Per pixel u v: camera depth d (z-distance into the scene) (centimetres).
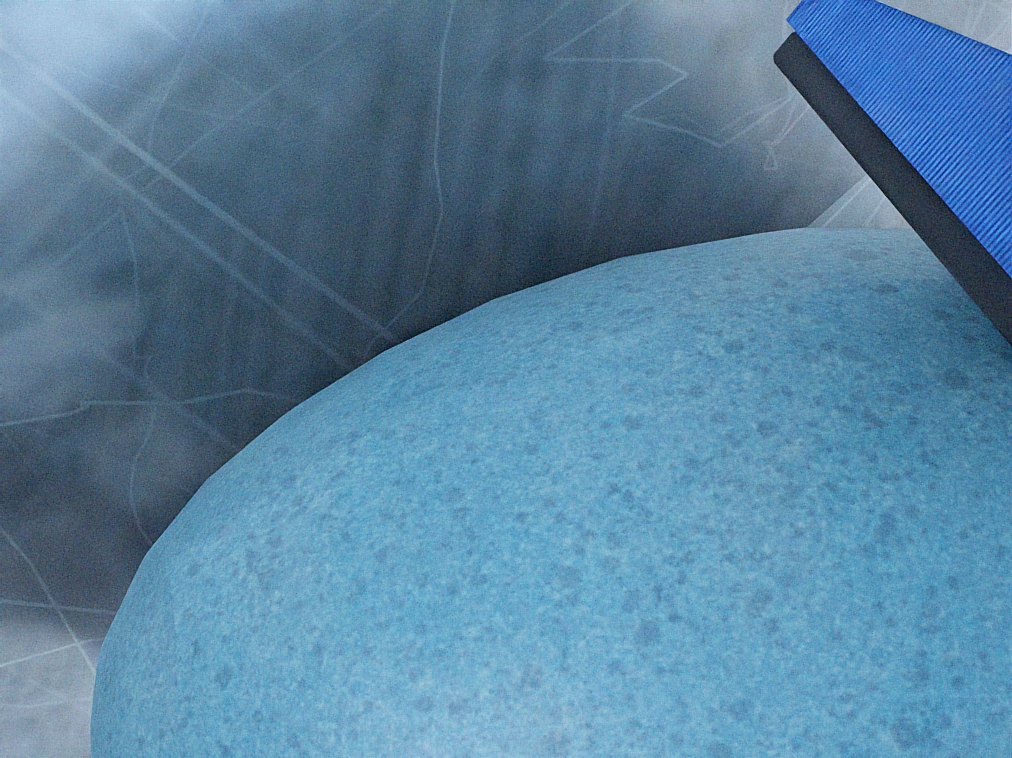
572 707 9.8
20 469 13.4
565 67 13.2
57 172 12.4
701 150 13.8
